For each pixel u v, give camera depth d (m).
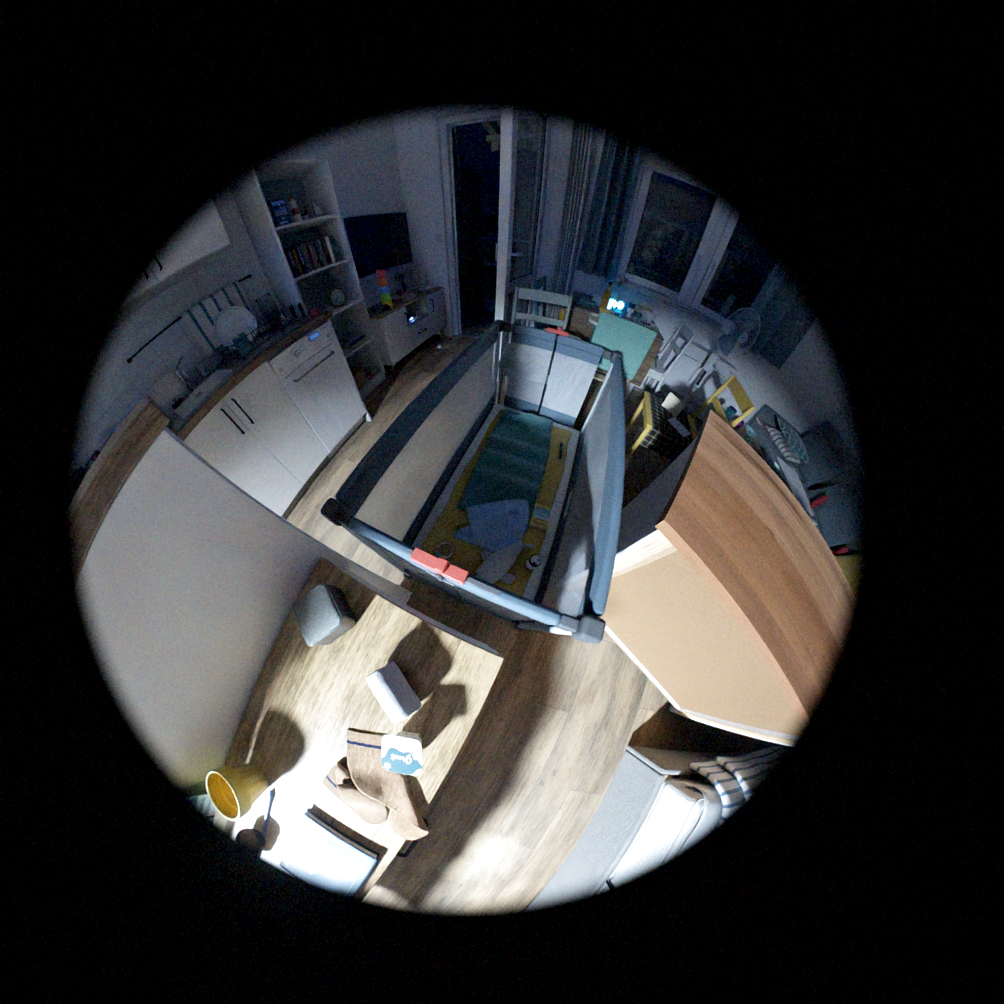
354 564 0.557
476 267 2.124
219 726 0.199
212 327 0.646
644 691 0.802
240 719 0.250
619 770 0.577
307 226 0.703
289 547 0.340
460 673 0.327
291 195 0.503
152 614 0.121
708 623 0.388
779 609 0.227
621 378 0.712
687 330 1.056
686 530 0.331
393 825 0.183
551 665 0.923
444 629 0.386
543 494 1.086
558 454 1.202
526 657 0.949
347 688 0.310
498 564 0.842
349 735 0.266
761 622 0.227
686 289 0.982
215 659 0.211
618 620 0.778
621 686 0.834
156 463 0.115
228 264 0.530
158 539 0.130
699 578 0.375
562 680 0.884
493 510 1.040
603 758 0.666
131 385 0.390
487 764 0.709
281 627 0.354
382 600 0.385
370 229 1.059
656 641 0.620
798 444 0.837
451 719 0.290
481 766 0.705
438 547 0.967
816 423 0.796
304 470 1.287
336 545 1.233
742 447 0.441
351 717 0.285
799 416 0.921
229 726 0.221
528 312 1.821
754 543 0.303
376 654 0.341
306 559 0.388
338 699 0.299
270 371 0.820
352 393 1.402
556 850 0.418
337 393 1.284
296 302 0.930
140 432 0.091
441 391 0.756
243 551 0.252
